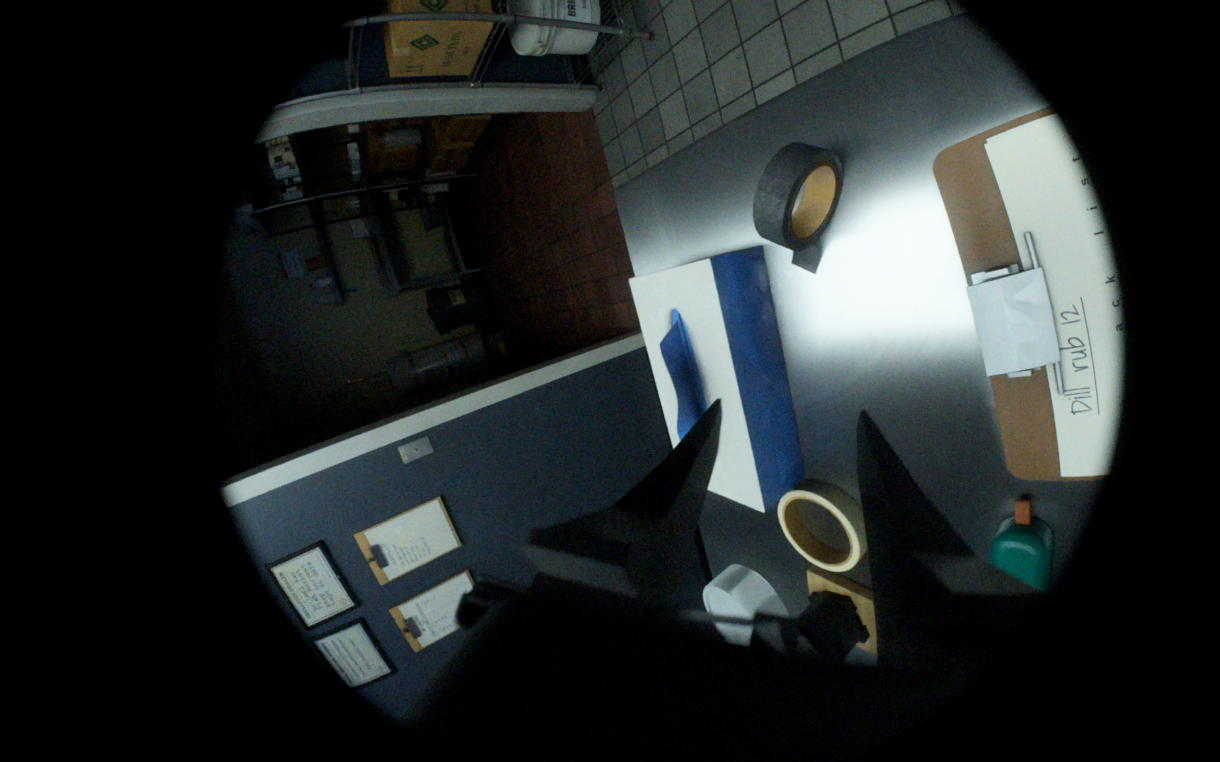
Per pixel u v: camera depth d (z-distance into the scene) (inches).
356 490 51.75
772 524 18.68
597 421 74.54
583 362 72.03
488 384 64.77
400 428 54.92
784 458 15.13
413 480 56.35
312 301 147.95
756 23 44.54
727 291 13.16
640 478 80.67
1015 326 8.45
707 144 14.58
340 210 152.41
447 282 178.20
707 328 13.72
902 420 12.13
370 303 161.32
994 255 8.77
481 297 170.93
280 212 138.41
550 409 69.04
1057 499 9.00
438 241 176.96
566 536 3.64
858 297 12.06
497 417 63.74
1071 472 8.44
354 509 51.52
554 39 54.40
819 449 15.11
